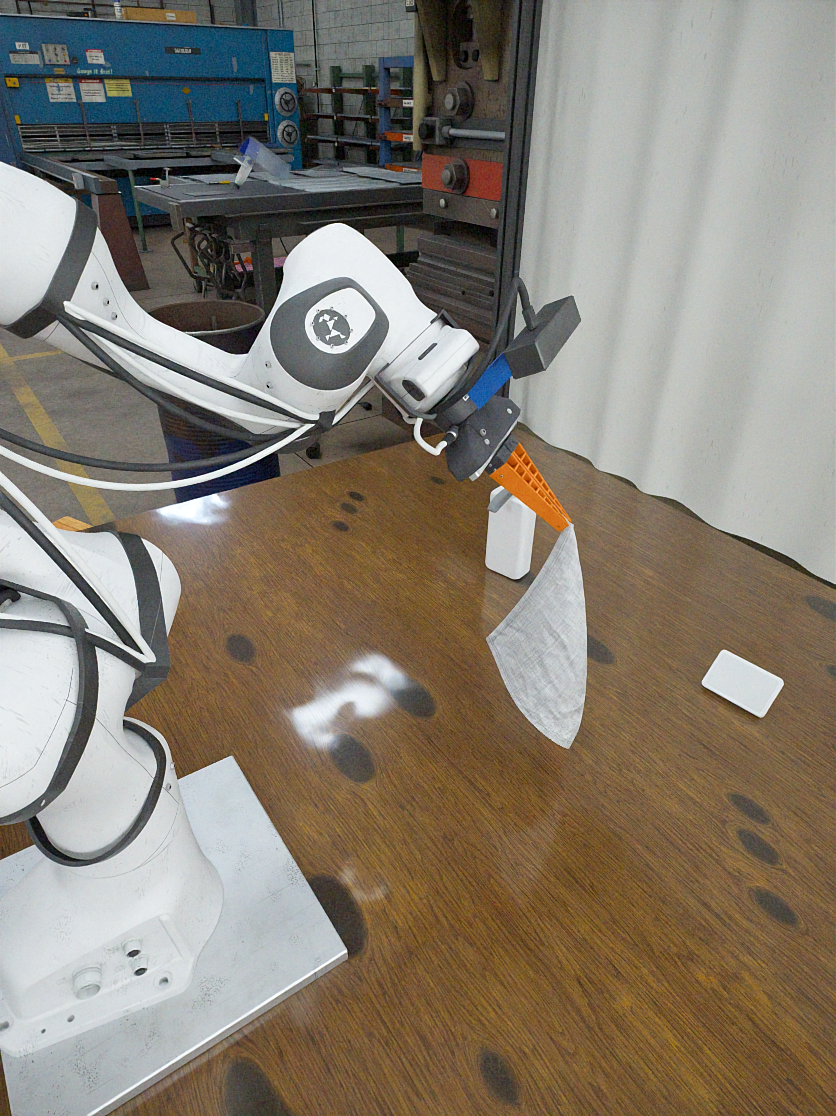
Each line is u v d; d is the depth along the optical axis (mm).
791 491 1258
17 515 453
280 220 4102
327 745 919
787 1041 637
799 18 1027
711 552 1313
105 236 5733
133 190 7161
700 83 1165
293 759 899
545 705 806
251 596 1186
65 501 2974
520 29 1359
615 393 1493
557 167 1465
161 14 7818
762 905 743
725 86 1125
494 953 700
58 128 7762
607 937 714
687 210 1252
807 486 1233
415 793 858
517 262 1595
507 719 960
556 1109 593
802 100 1051
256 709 971
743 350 1241
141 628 534
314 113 11443
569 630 765
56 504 2952
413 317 647
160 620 547
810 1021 651
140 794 566
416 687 1010
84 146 7910
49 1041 612
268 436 629
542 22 1384
